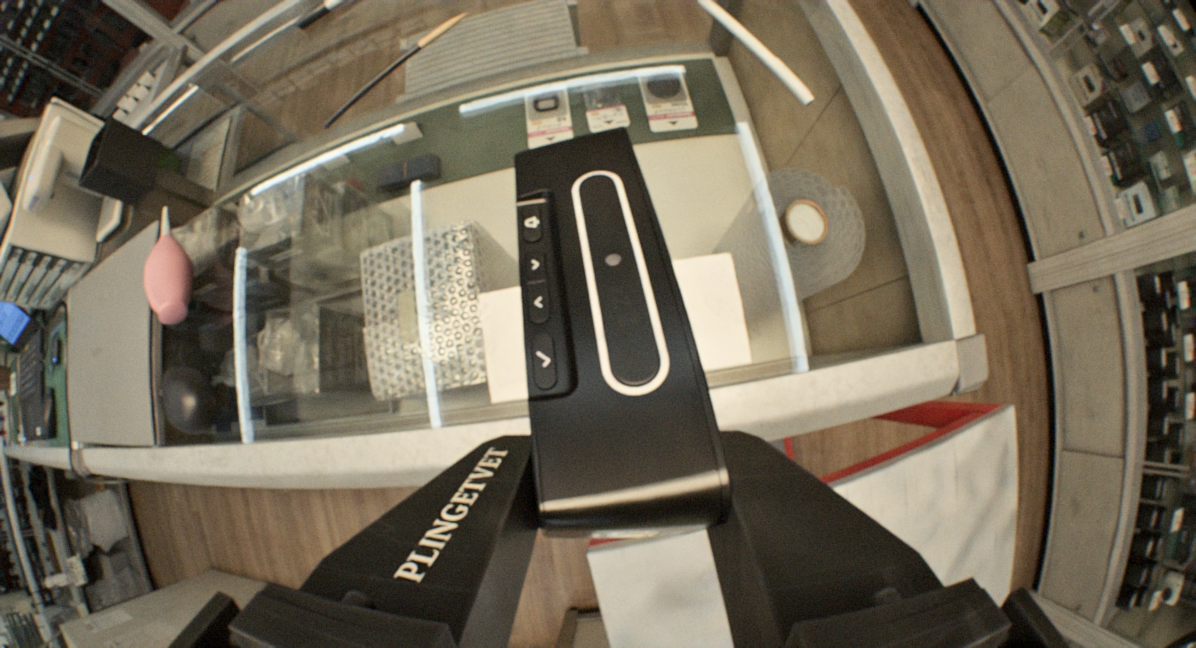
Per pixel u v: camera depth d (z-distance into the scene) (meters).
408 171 0.599
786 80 0.249
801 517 0.073
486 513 0.083
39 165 0.176
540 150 0.141
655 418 0.091
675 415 0.091
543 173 0.135
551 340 0.108
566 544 1.147
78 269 0.349
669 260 0.109
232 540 1.292
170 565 1.347
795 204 0.316
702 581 0.272
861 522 0.068
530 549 0.102
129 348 0.291
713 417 0.089
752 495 0.083
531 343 0.108
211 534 1.310
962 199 1.066
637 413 0.093
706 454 0.085
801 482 0.085
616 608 0.277
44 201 0.206
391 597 0.059
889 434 1.058
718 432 0.087
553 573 1.145
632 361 0.097
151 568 1.373
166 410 0.263
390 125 0.642
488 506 0.086
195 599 0.981
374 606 0.053
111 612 0.653
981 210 1.052
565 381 0.103
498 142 0.613
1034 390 0.974
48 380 0.374
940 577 0.244
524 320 0.112
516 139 0.610
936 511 0.251
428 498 0.089
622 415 0.093
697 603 0.271
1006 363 1.005
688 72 0.588
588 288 0.110
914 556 0.055
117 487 1.340
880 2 1.145
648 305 0.106
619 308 0.104
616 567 0.280
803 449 1.091
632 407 0.094
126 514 1.322
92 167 0.234
